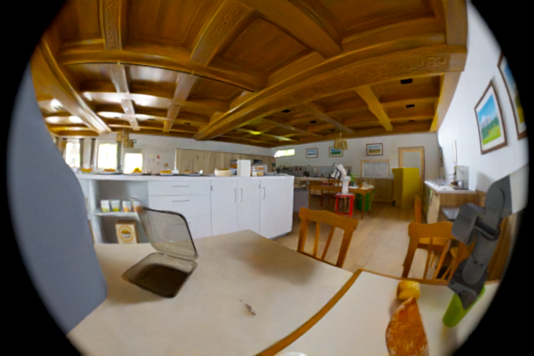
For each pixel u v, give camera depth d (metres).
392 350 0.085
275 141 9.381
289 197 2.634
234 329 0.250
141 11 0.810
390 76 1.627
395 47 1.117
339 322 0.244
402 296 0.241
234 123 4.694
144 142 5.847
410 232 0.552
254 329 0.255
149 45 1.427
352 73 1.823
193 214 1.648
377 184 5.449
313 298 0.369
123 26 0.832
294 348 0.186
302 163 8.542
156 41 1.436
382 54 1.327
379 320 0.206
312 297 0.374
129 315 0.179
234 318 0.288
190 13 1.130
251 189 2.155
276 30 1.569
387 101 2.769
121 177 1.147
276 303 0.357
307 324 0.258
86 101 1.974
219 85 3.068
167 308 0.266
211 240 0.779
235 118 4.205
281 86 2.608
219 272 0.502
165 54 1.625
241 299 0.369
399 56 1.179
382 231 2.452
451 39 0.441
